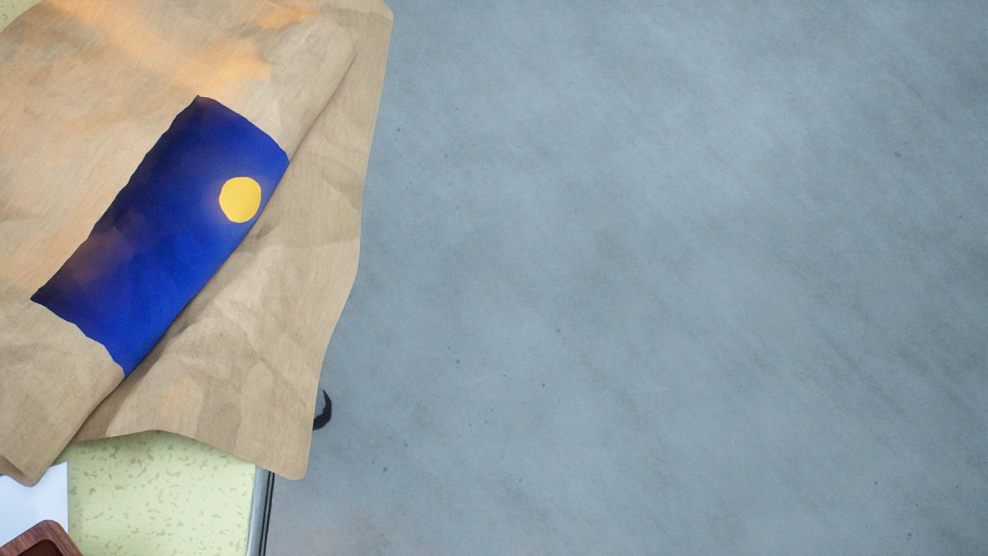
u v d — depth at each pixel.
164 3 0.976
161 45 0.970
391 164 1.810
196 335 0.911
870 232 1.785
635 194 1.799
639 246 1.779
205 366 0.903
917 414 1.719
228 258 0.939
